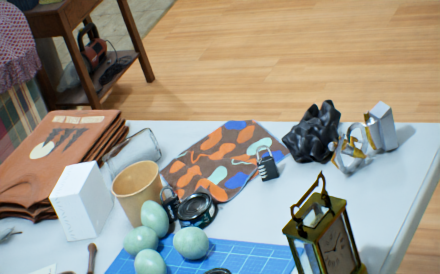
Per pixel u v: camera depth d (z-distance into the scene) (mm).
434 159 1906
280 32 4394
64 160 2361
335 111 2121
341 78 3863
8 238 2289
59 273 1928
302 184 2009
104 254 2081
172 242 2016
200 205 2033
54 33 4065
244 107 3974
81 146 2380
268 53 4275
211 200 2033
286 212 1953
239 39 4497
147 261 1896
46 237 2227
